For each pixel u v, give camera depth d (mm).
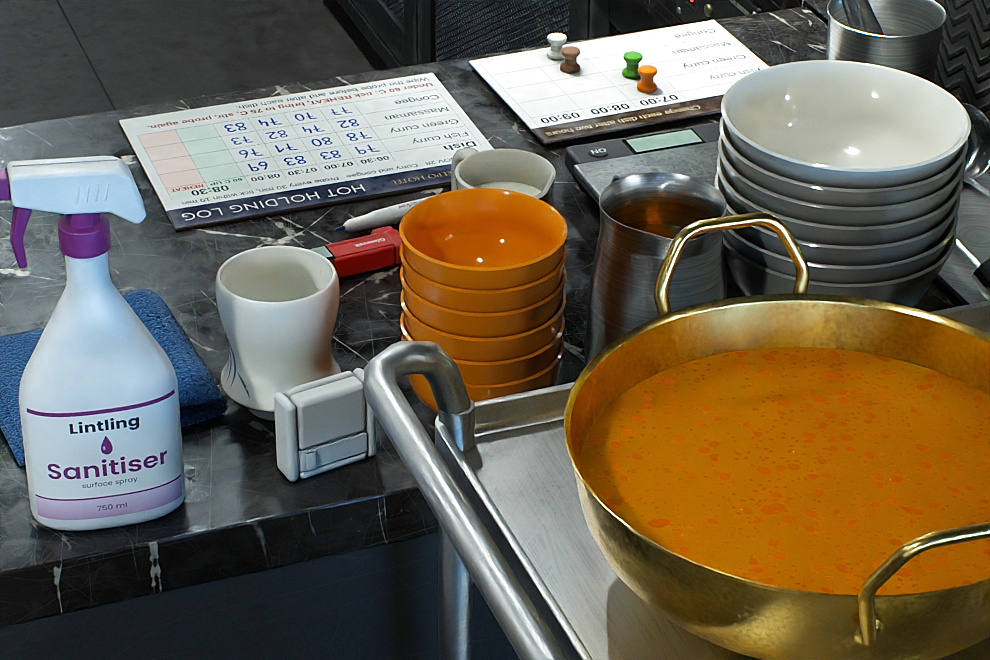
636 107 2164
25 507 1644
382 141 2108
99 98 3929
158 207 2010
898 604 1278
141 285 1900
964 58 2138
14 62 4042
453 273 1621
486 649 1774
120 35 4139
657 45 2277
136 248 1950
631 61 2204
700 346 1531
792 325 1541
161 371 1581
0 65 4031
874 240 1730
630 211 1764
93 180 1500
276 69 4030
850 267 1735
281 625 1692
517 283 1629
